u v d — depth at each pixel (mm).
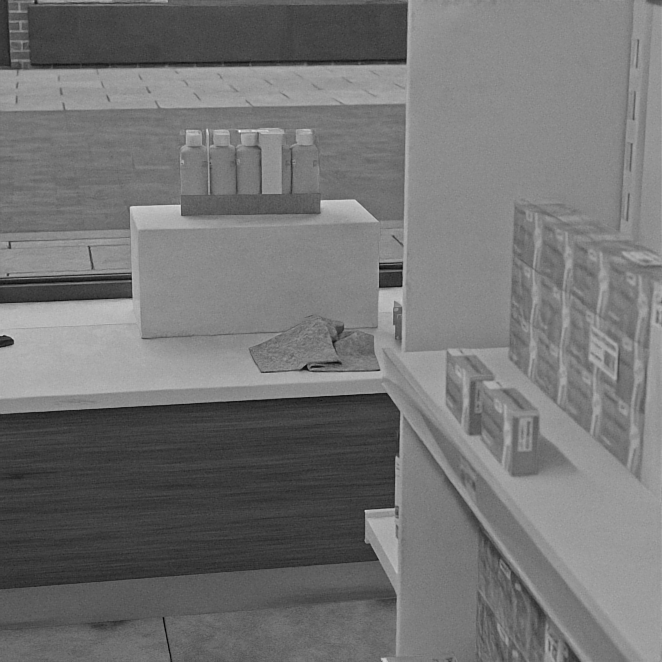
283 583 2911
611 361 1204
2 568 2754
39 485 2725
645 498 1131
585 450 1229
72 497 2743
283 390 2742
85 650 2754
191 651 2752
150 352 2920
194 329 3024
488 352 1494
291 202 3095
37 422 2693
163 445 2749
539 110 1488
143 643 2781
